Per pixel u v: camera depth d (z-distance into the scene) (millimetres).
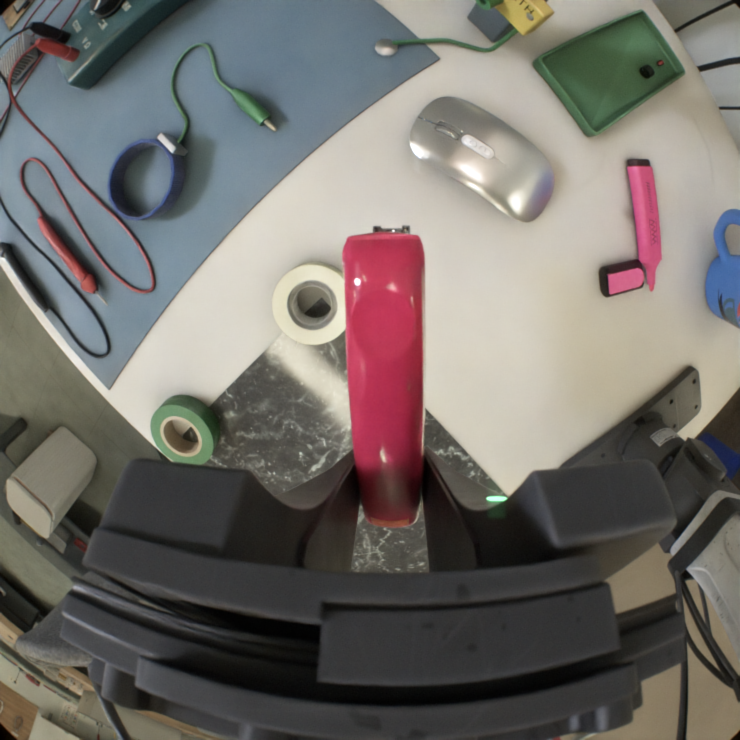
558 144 218
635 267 243
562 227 244
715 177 215
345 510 106
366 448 99
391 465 102
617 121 205
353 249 77
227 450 311
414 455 101
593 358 289
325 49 186
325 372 284
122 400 289
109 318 256
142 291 247
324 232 244
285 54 186
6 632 589
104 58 150
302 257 250
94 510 1388
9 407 1146
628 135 210
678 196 228
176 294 253
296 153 218
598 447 317
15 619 611
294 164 221
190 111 198
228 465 318
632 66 178
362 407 90
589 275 260
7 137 170
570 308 271
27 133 175
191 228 234
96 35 130
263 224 239
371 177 229
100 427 1194
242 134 210
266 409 295
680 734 58
